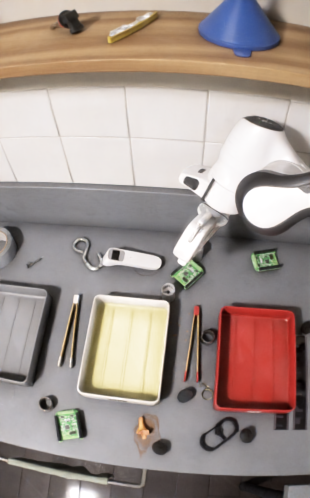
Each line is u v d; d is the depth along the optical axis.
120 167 0.829
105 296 0.865
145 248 0.981
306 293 0.899
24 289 0.891
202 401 0.780
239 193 0.539
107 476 0.781
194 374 0.812
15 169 0.864
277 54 0.416
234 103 0.639
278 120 0.656
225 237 0.991
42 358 0.839
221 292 0.911
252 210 0.523
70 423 0.752
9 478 1.446
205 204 0.727
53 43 0.448
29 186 0.896
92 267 0.947
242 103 0.636
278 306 0.885
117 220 0.982
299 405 0.761
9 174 0.882
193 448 0.728
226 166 0.613
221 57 0.408
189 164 0.796
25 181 0.902
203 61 0.402
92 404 0.783
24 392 0.797
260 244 0.976
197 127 0.703
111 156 0.801
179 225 0.970
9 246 0.946
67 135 0.756
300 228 0.914
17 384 0.794
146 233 1.005
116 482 0.740
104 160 0.814
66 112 0.700
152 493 1.420
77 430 0.744
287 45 0.431
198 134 0.719
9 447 1.525
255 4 0.391
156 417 0.765
